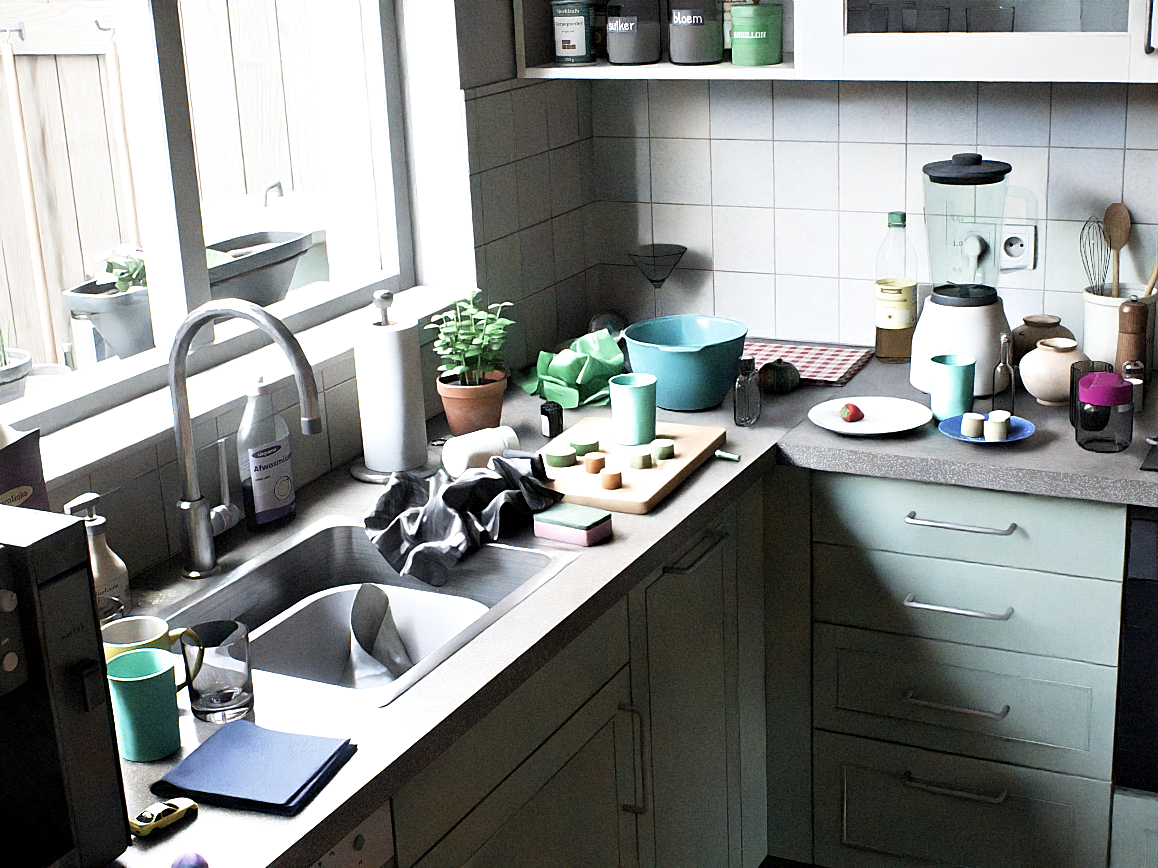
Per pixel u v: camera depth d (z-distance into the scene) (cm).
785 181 321.4
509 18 304.2
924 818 282.3
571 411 291.5
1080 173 296.0
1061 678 263.9
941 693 274.1
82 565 149.7
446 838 194.7
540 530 233.8
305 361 208.9
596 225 342.1
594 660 226.1
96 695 149.2
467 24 291.5
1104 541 254.3
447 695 188.8
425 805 189.7
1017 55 263.7
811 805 291.9
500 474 243.3
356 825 169.8
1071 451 259.0
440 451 273.5
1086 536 255.3
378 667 230.3
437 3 288.4
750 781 287.2
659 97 328.2
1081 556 256.6
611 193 339.0
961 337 283.6
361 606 231.2
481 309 303.9
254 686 193.2
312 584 239.7
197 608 217.7
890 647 275.9
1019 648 265.6
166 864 157.5
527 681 209.2
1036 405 282.4
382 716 184.6
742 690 279.1
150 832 161.6
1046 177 298.9
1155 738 259.6
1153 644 255.4
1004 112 298.9
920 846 284.3
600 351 305.1
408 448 260.3
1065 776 268.4
